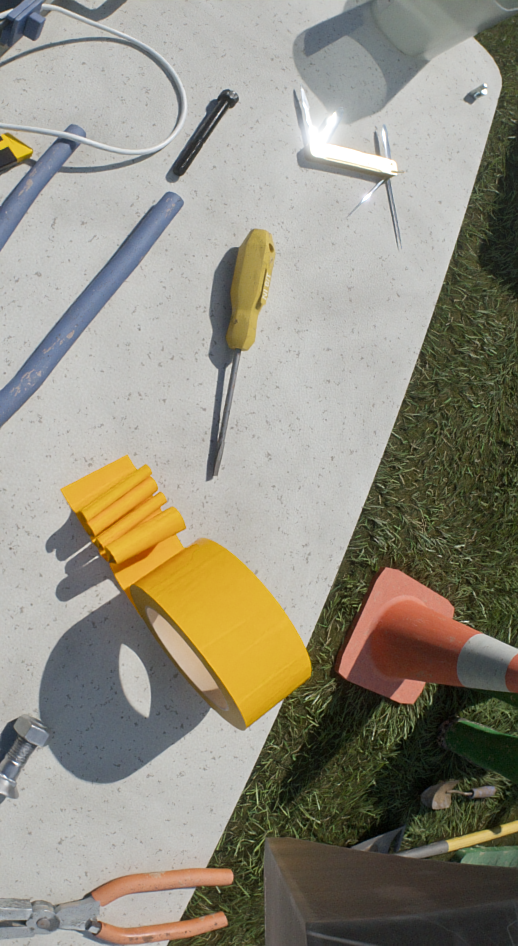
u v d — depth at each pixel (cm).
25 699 31.6
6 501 31.4
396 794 138.9
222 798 36.8
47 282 32.2
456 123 46.9
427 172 44.9
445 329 144.4
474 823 151.2
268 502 38.3
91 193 33.2
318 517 39.9
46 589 32.3
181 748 35.6
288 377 38.9
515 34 169.4
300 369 39.3
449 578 143.8
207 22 36.3
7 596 31.3
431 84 45.8
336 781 130.7
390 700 136.9
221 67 36.8
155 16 34.6
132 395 34.5
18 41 30.6
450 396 145.0
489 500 151.1
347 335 41.0
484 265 152.2
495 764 126.2
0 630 31.1
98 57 33.0
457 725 141.0
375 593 132.3
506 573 154.5
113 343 34.0
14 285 31.4
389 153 42.3
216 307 36.7
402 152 43.8
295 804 125.6
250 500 37.7
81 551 33.2
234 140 37.3
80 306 31.8
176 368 35.6
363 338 41.6
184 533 35.8
